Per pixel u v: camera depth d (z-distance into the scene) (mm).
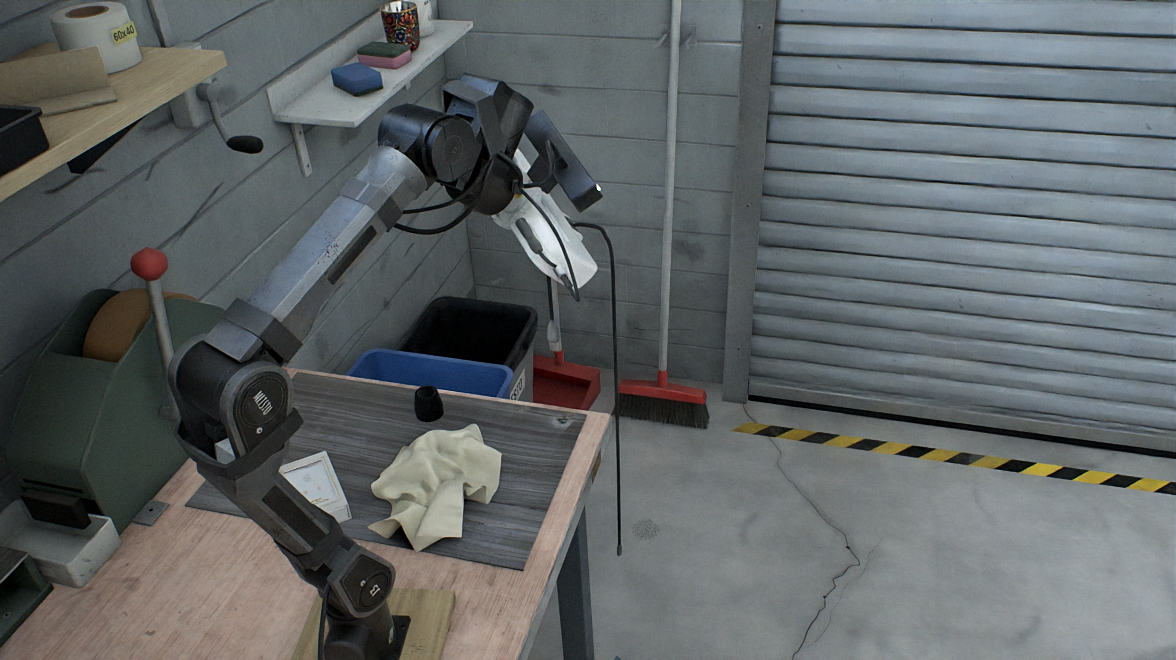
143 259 1126
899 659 1996
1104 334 2321
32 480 1161
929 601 2116
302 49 1794
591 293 2729
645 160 2435
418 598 1070
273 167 1748
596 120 2408
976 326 2399
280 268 771
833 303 2481
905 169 2210
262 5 1661
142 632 1069
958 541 2256
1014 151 2120
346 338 2099
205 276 1594
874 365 2550
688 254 2564
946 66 2062
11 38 1171
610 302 2729
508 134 891
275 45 1708
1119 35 1938
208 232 1588
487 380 2008
